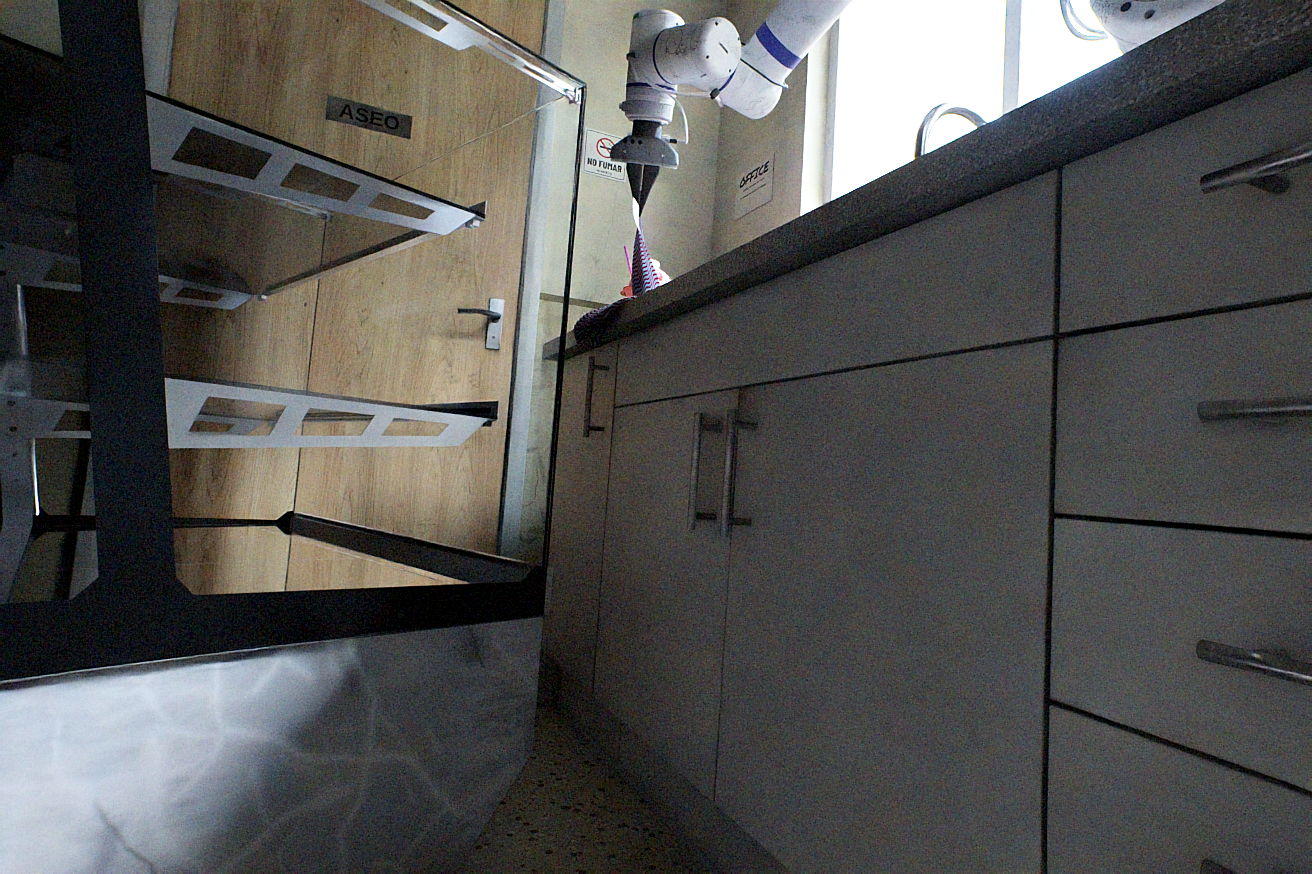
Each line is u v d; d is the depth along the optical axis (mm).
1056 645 539
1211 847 440
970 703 603
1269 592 424
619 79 2277
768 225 2081
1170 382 483
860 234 773
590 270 2207
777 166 2067
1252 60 436
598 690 1364
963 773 603
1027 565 568
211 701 752
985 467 614
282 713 804
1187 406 472
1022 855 548
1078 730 518
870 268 774
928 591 657
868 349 765
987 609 598
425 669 933
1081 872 507
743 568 946
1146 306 503
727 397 1028
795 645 829
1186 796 453
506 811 1203
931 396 678
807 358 863
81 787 676
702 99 2404
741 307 1017
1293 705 410
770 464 913
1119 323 520
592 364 1464
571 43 2213
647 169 1435
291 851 811
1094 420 529
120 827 698
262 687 789
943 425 661
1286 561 418
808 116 1964
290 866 810
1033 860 540
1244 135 459
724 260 992
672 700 1089
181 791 733
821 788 763
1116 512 508
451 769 961
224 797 762
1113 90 499
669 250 2326
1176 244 489
